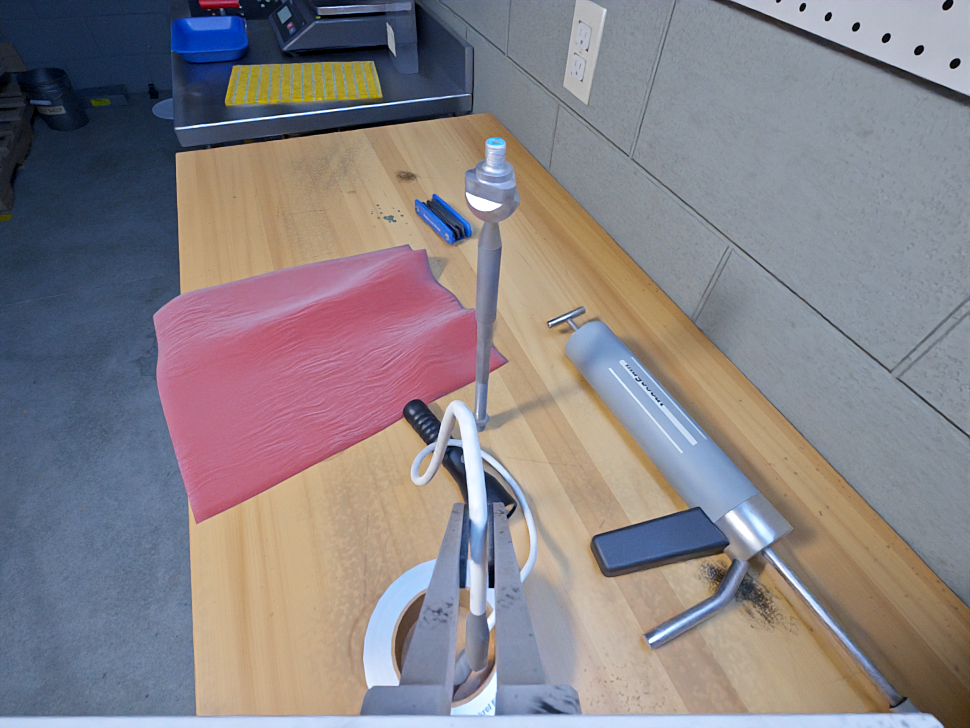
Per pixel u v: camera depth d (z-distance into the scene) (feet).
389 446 1.594
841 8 1.187
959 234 1.161
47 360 5.425
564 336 1.964
